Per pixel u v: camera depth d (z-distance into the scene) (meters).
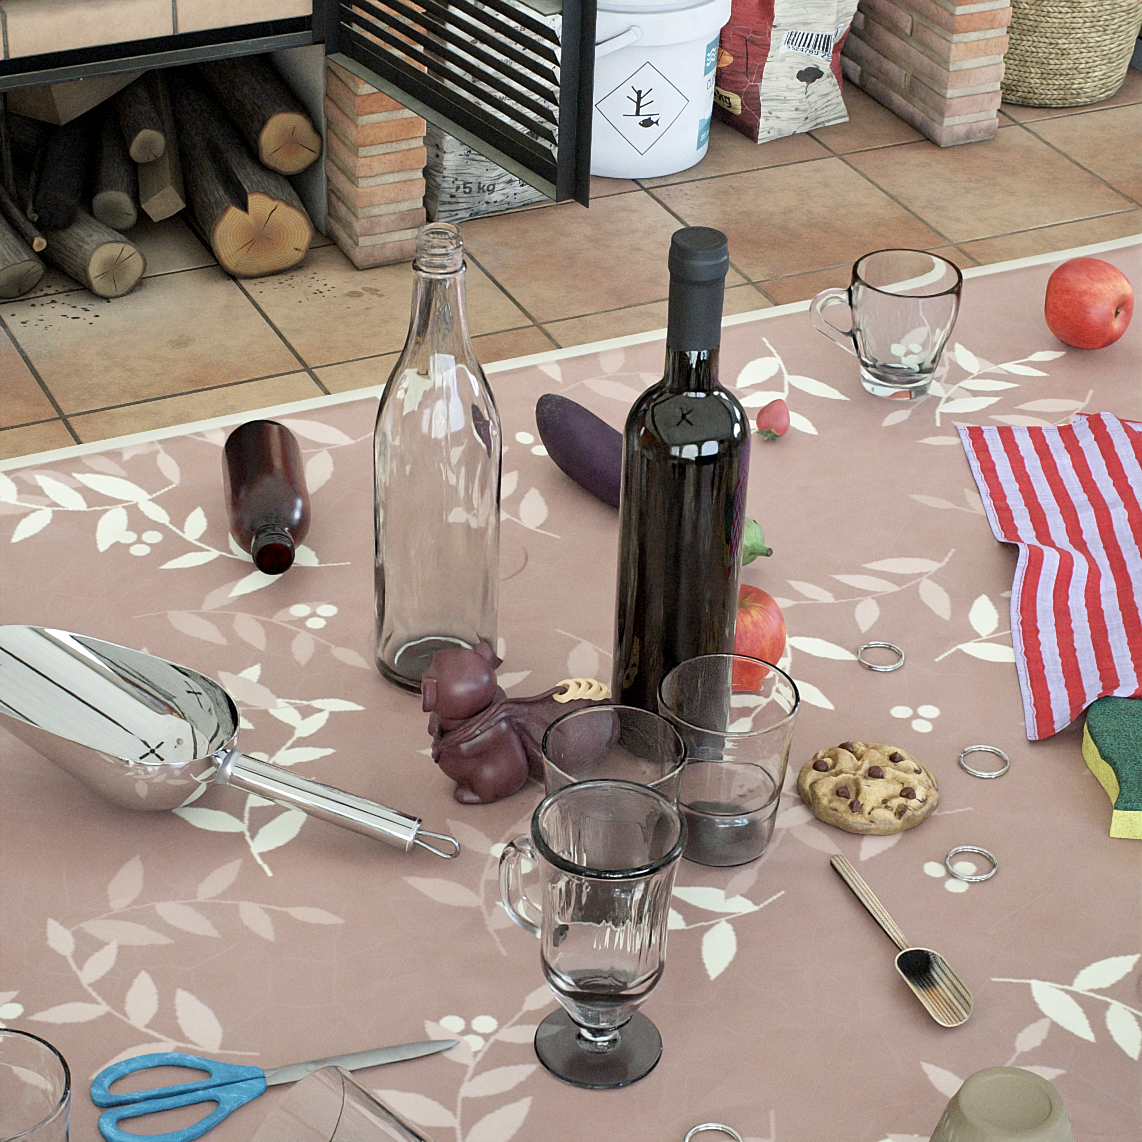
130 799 1.571
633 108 4.070
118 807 1.617
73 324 3.703
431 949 1.521
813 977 1.511
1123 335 2.147
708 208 4.061
